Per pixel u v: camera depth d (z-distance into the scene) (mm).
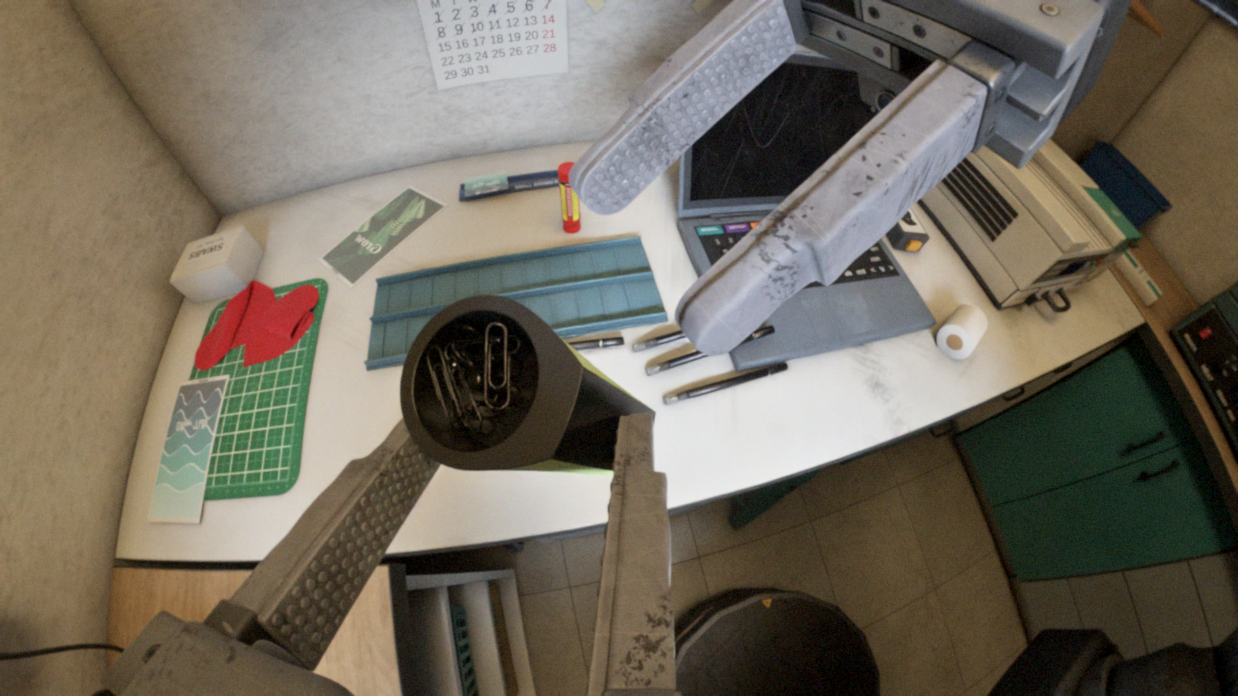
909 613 1012
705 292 92
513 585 965
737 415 415
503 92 549
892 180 74
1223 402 402
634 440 123
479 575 695
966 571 1070
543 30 478
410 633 312
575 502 362
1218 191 512
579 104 598
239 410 374
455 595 737
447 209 556
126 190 342
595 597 1051
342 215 548
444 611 517
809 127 485
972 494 1219
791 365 449
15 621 120
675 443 397
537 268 498
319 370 413
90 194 282
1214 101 446
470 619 714
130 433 331
